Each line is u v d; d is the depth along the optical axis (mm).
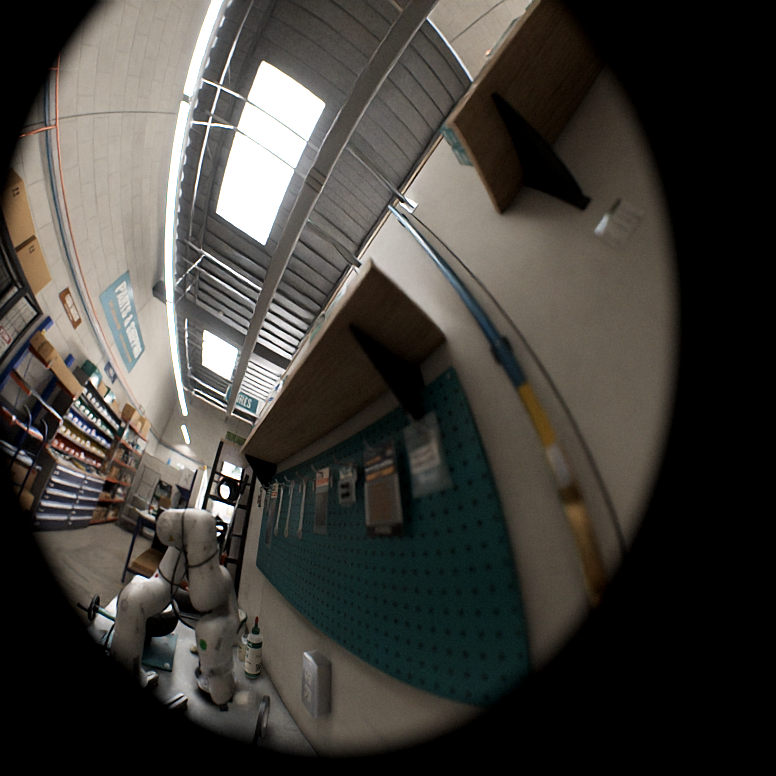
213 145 2330
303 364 405
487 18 721
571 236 158
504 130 210
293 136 2614
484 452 203
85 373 1357
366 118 2248
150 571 1061
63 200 640
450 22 1090
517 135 195
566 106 133
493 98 183
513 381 183
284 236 802
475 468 199
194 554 238
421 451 245
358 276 301
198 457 6026
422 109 2052
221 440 1268
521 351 210
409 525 241
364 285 290
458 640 87
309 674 154
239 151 2673
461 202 435
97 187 1014
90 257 1234
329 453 543
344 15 1373
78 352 1292
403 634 138
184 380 6622
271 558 554
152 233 2400
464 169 456
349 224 3212
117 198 1378
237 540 1144
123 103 841
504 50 129
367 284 289
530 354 195
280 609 384
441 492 226
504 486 163
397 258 661
